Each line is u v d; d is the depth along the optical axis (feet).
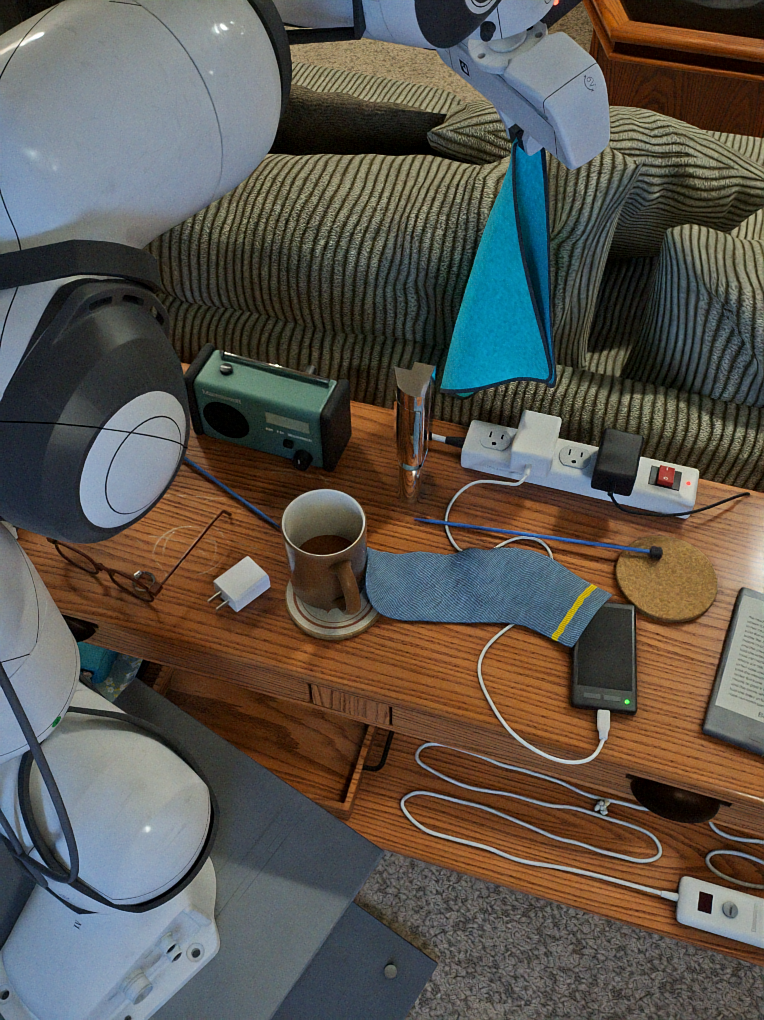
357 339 4.070
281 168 4.060
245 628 3.137
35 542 3.344
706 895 4.298
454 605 3.171
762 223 5.586
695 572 3.222
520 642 3.100
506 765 4.726
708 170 4.470
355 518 3.071
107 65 1.377
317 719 4.869
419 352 4.023
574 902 4.362
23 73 1.331
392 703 3.010
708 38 7.270
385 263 3.868
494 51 2.527
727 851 4.472
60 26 1.388
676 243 3.652
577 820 4.581
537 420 3.374
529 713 2.955
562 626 3.098
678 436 3.783
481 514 3.401
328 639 3.104
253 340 4.106
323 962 4.702
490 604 3.151
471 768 4.736
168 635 3.132
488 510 3.411
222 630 3.134
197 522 3.390
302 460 3.435
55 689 1.834
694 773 2.839
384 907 4.890
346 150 4.485
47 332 1.336
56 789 1.554
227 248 3.927
